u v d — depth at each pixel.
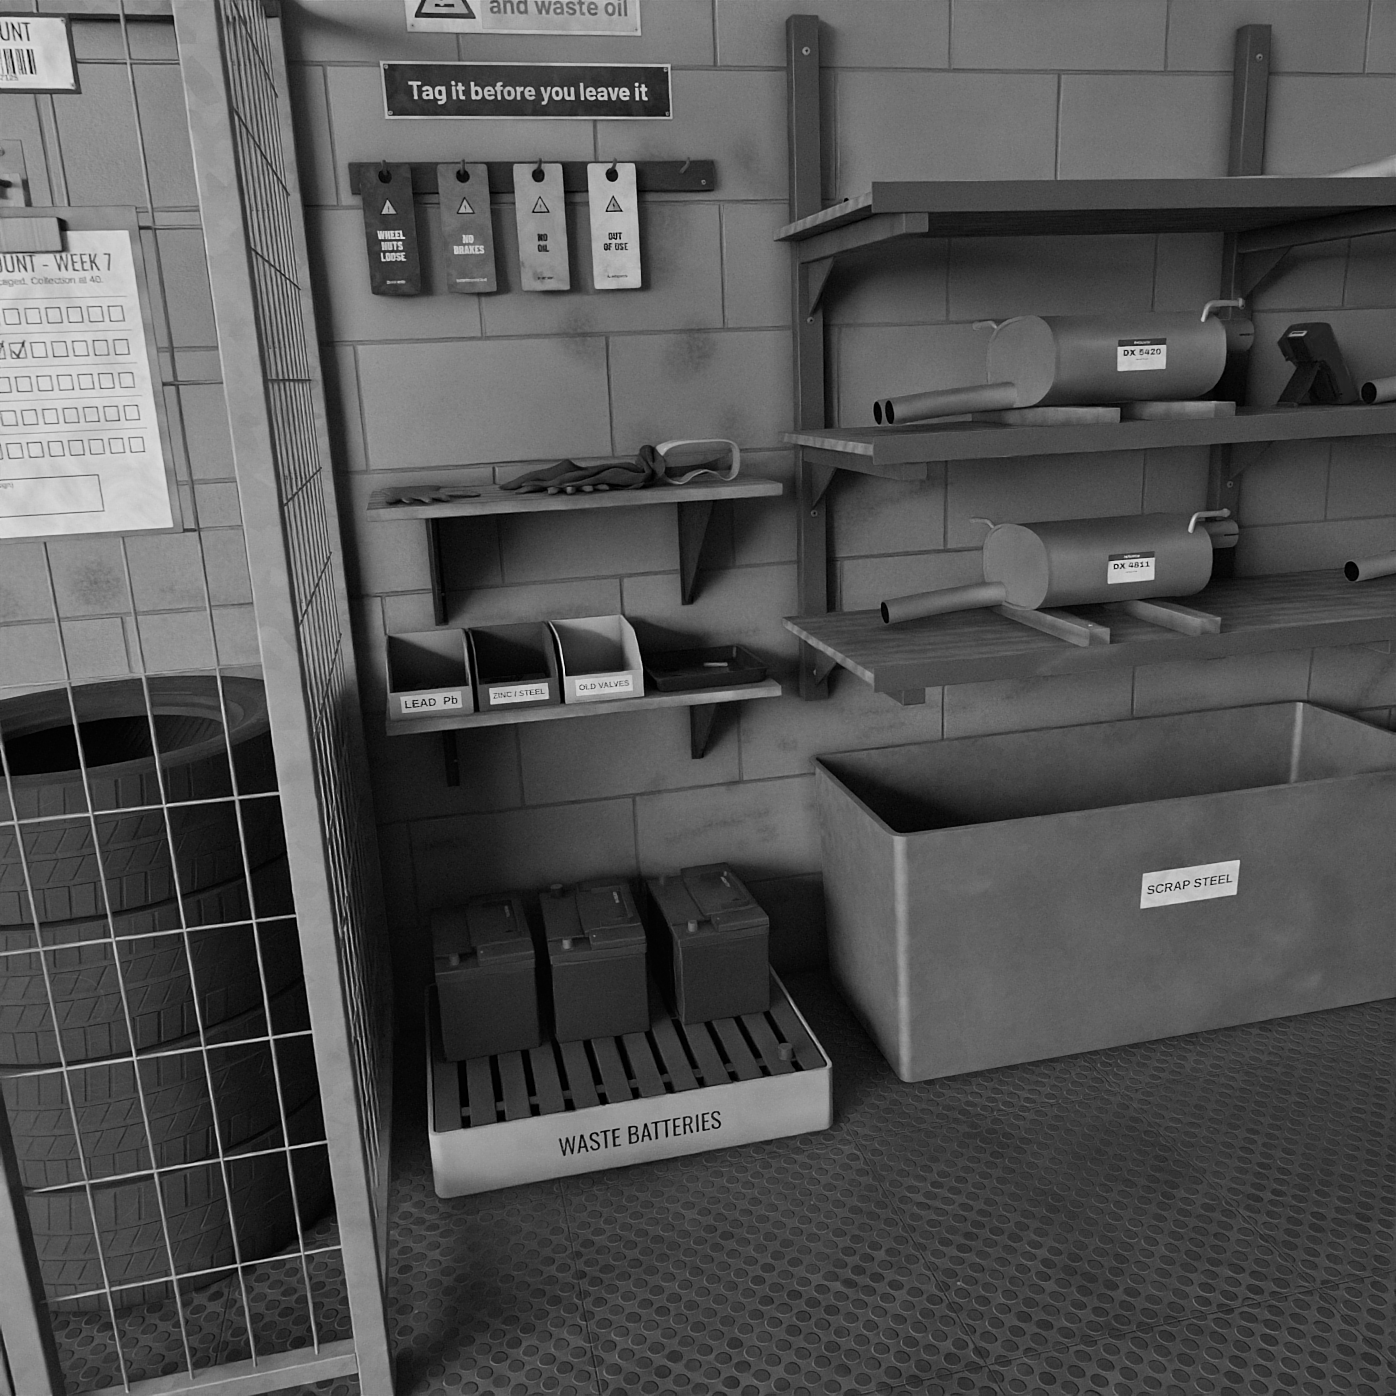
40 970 1.617
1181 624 2.133
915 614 2.238
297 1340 1.693
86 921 1.627
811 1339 1.657
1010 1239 1.829
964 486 2.478
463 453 2.237
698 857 2.540
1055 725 2.660
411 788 2.365
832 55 2.219
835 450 2.161
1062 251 2.407
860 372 2.372
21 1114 1.670
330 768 1.772
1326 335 2.338
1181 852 2.226
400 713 2.084
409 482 2.228
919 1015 2.193
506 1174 1.982
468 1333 1.693
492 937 2.169
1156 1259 1.776
